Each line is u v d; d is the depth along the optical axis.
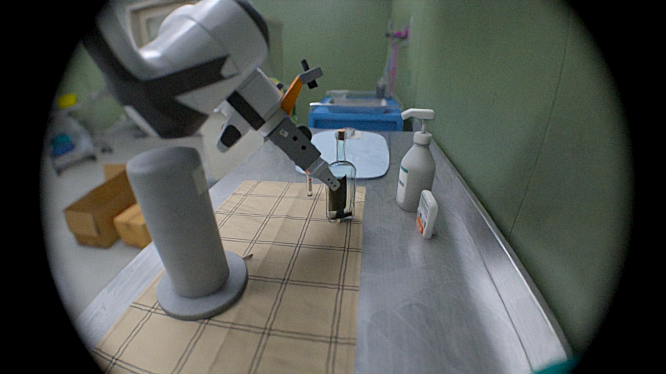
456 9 0.639
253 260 0.409
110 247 1.644
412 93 1.306
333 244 0.450
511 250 0.346
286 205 0.565
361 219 0.520
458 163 0.616
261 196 0.601
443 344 0.287
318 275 0.386
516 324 0.297
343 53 3.288
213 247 0.320
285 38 3.274
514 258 0.331
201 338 0.288
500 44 0.414
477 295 0.350
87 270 1.431
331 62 3.355
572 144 0.253
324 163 0.412
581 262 0.228
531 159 0.330
